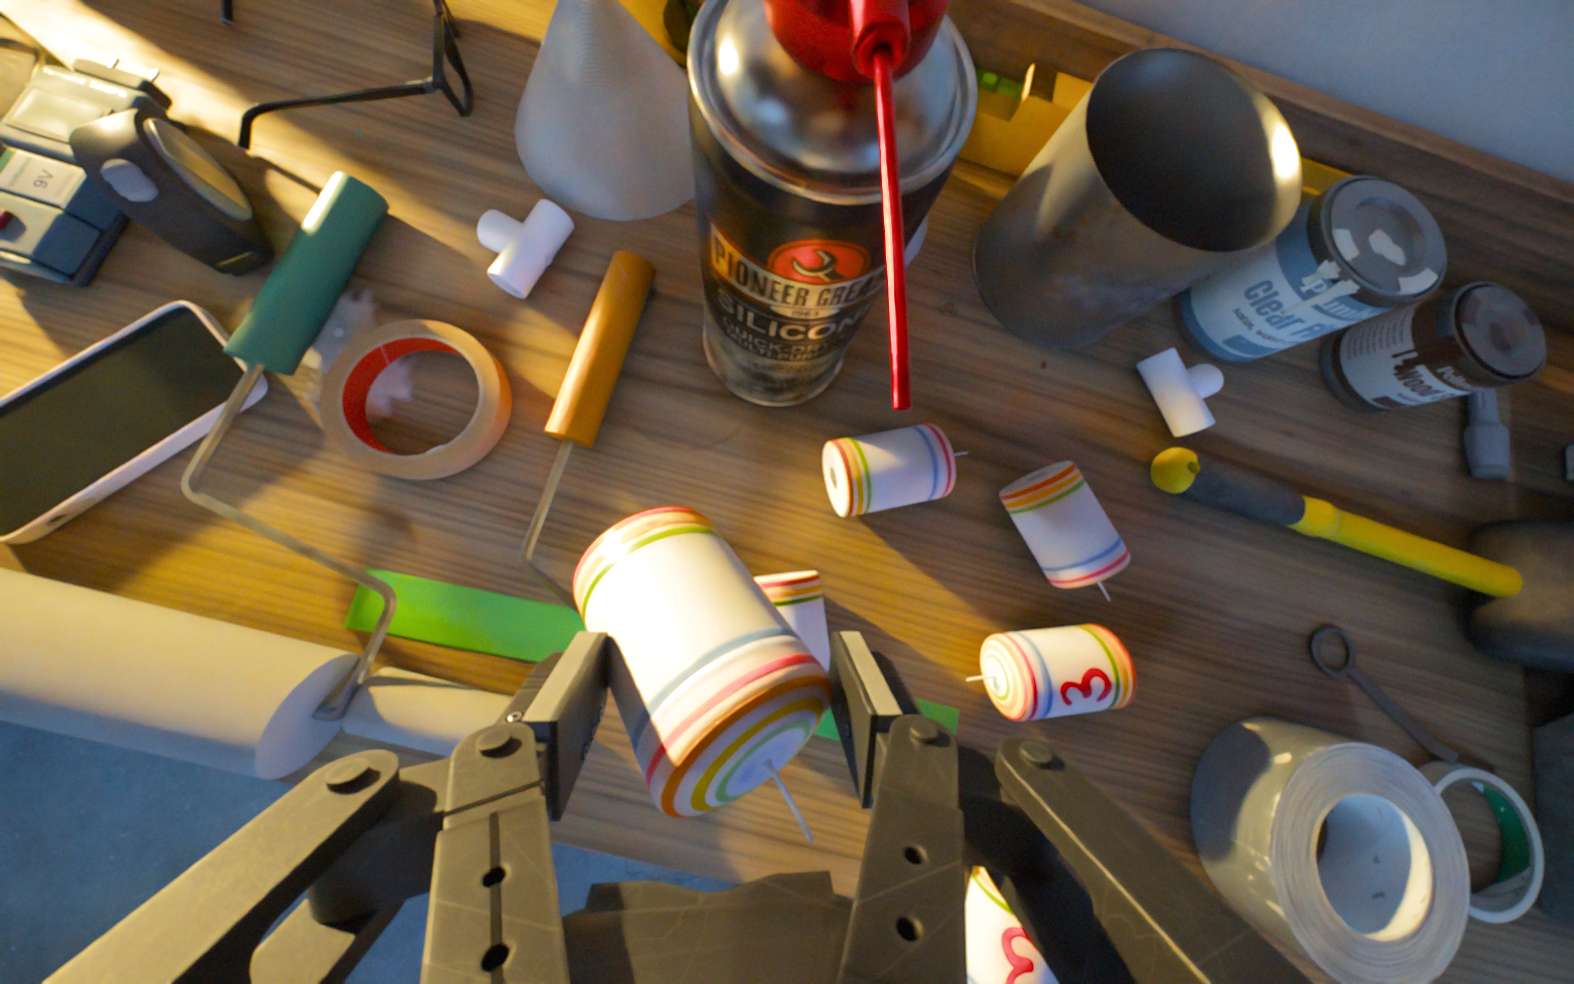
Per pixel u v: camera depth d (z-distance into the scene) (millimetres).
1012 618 327
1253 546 359
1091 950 66
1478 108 316
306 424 297
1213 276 356
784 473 327
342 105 336
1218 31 313
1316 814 278
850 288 194
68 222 279
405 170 333
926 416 346
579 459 312
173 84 325
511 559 297
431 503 297
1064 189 274
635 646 117
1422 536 378
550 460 310
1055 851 82
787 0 118
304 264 283
